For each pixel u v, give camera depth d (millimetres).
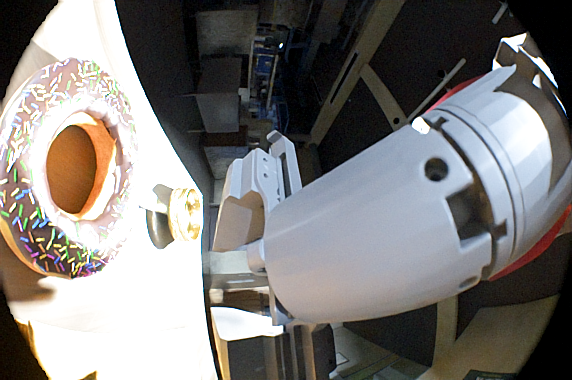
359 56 1925
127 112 65
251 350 50
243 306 1191
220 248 130
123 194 70
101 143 56
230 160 3030
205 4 1374
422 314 1318
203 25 1217
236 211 96
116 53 56
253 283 1494
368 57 2030
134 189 79
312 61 3904
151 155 145
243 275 2237
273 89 2465
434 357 844
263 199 83
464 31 477
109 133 57
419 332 1261
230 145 2658
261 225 113
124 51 63
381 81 1952
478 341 326
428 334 1122
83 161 55
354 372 1352
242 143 2715
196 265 286
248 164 93
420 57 1197
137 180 83
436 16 673
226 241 122
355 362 1622
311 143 4351
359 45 1844
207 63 1497
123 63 68
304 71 4211
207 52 1581
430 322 1165
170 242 188
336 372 1393
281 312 56
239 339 50
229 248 132
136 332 78
